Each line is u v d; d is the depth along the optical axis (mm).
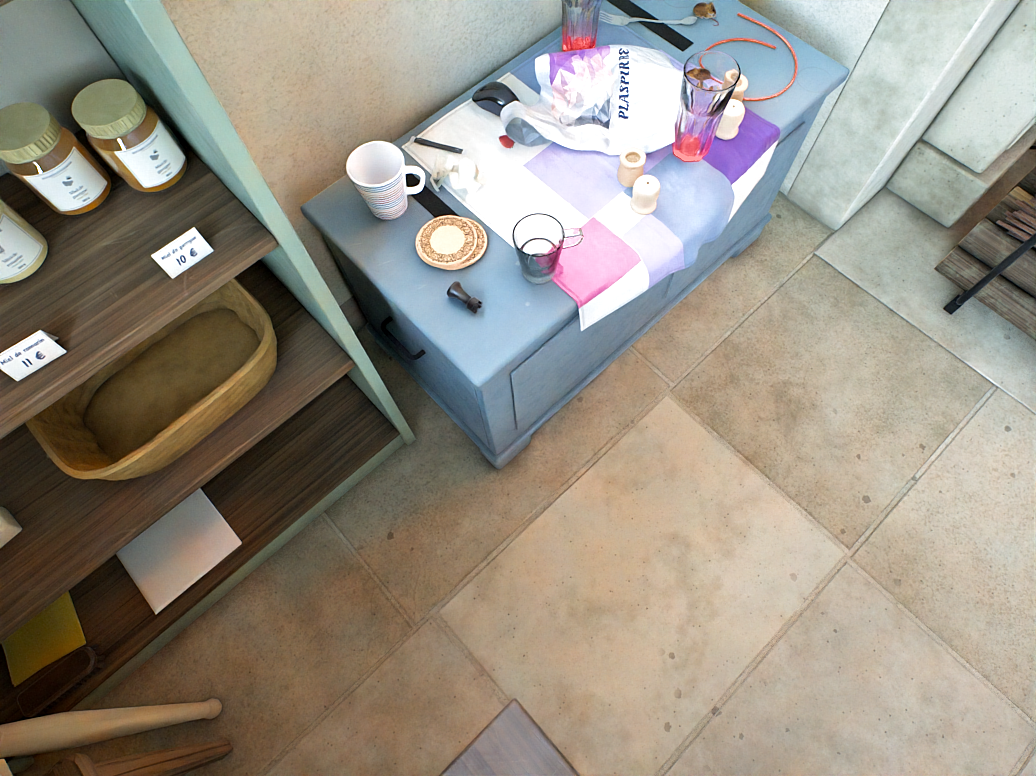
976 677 1269
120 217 767
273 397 1041
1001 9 1194
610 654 1301
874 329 1574
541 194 1113
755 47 1238
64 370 688
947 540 1371
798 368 1539
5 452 1016
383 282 1051
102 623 1255
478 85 1219
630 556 1376
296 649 1320
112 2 529
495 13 1207
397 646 1320
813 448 1460
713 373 1539
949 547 1366
